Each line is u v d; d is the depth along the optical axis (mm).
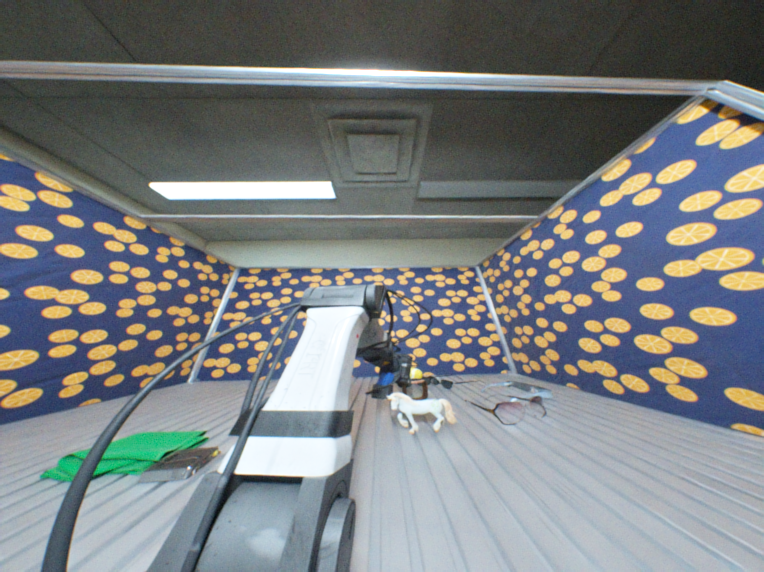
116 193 1537
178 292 876
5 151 465
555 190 1569
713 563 156
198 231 2140
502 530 186
